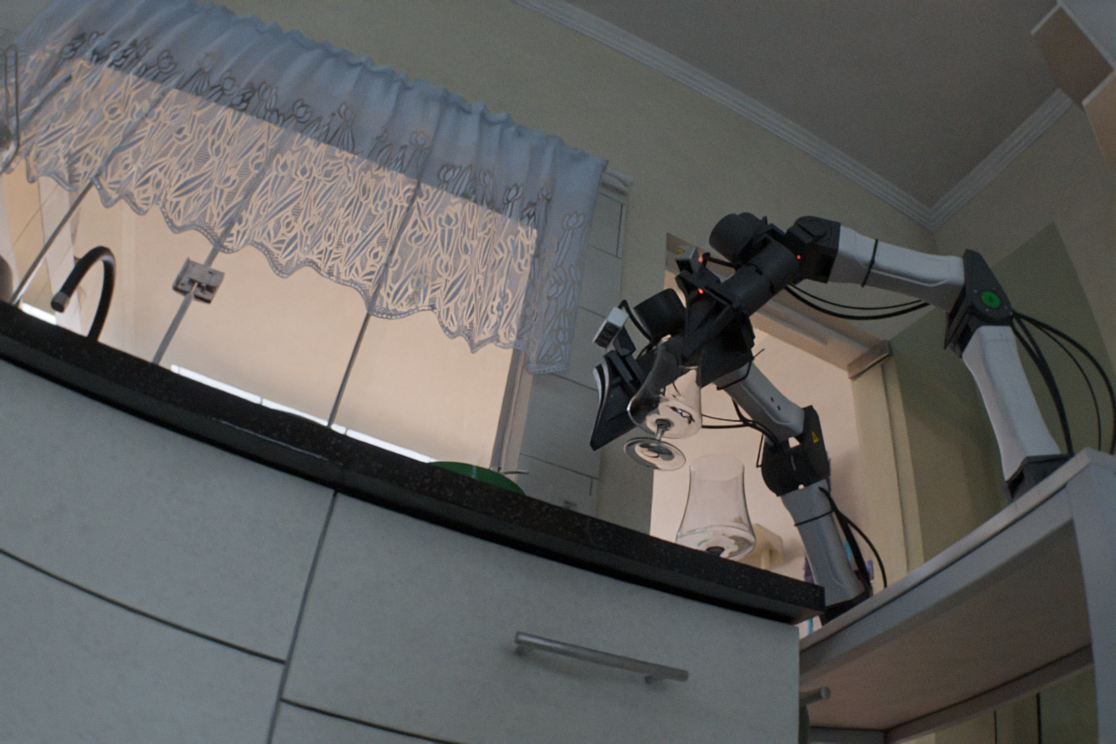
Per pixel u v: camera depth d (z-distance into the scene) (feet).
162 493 1.812
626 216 6.273
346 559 1.965
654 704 2.142
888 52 7.399
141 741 1.471
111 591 1.621
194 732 1.549
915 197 8.971
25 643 1.434
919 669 2.927
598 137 6.704
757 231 3.148
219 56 4.899
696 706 2.198
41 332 1.708
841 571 3.595
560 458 4.702
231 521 1.868
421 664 1.909
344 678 1.798
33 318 1.712
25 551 1.545
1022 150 7.831
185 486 1.852
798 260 3.149
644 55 7.833
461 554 2.126
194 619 1.694
